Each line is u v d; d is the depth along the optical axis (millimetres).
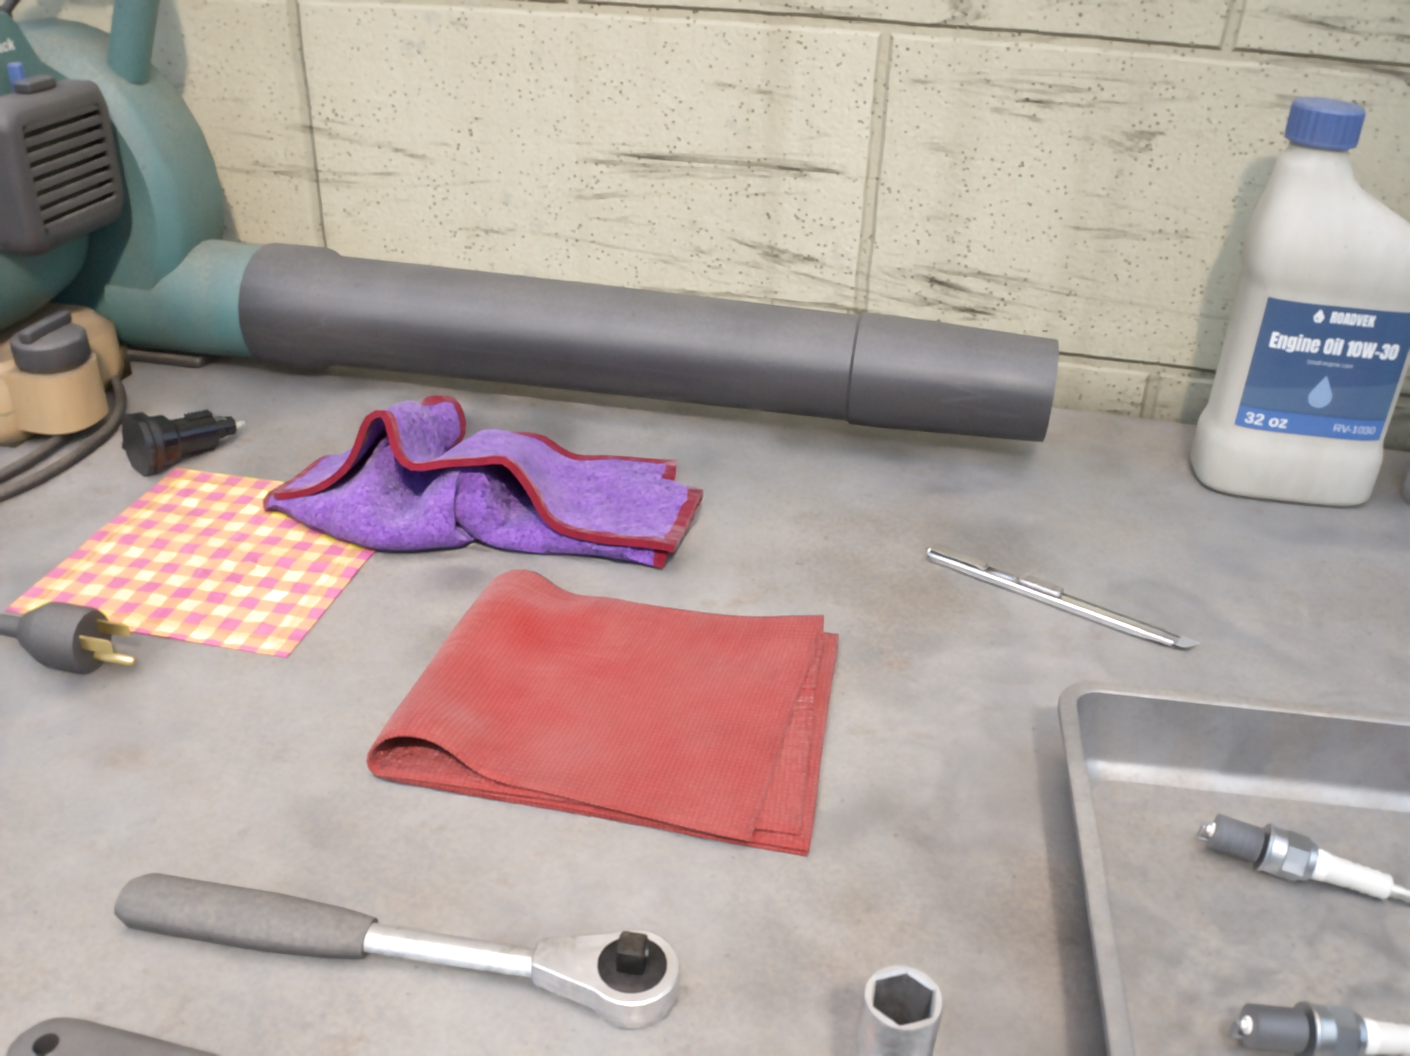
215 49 836
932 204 782
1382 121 697
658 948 399
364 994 396
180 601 589
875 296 822
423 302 761
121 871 438
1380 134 701
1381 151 705
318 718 518
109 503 671
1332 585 635
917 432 781
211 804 470
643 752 496
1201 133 724
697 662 552
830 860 456
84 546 630
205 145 793
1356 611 614
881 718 530
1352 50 682
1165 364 800
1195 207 746
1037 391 698
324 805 472
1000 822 476
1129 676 561
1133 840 463
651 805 468
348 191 869
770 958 415
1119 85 721
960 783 495
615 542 621
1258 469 703
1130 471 743
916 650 574
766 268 829
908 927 429
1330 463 693
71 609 528
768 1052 382
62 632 521
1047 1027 393
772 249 821
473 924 424
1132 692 485
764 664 549
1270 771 488
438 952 400
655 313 739
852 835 467
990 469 739
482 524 630
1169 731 488
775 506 691
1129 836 465
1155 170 741
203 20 827
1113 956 369
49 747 495
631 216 832
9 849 445
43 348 693
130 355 841
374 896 433
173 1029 381
